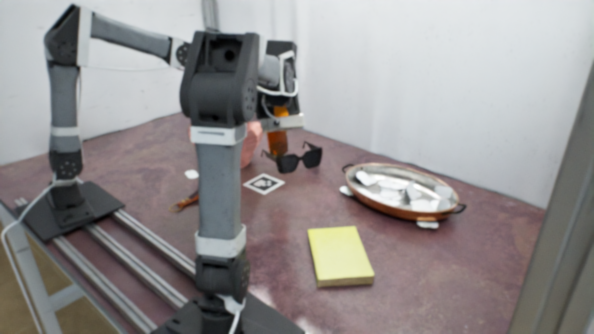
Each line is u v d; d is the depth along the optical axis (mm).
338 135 1423
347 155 1323
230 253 590
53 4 1241
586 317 184
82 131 1421
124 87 1475
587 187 169
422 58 1137
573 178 169
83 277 827
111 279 822
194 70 547
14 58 1201
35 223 946
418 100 1189
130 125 1535
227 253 589
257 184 1158
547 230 183
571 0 871
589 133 159
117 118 1494
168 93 1621
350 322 727
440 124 1163
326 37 1315
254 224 988
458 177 1184
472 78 1062
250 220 1003
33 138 1302
